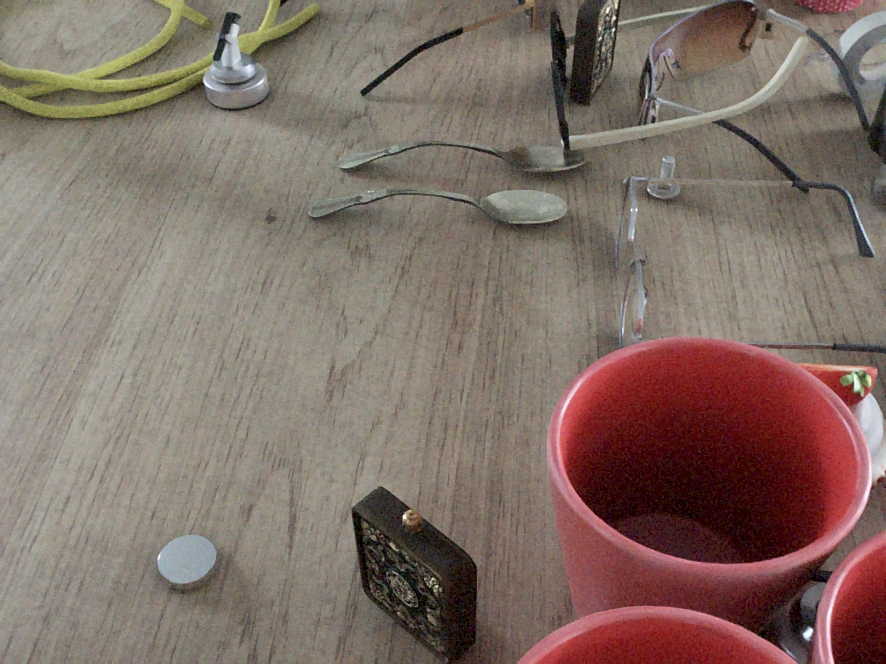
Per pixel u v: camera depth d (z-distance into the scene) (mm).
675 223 569
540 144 625
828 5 726
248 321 521
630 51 699
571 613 402
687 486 413
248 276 545
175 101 667
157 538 430
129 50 714
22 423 476
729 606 320
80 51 714
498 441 463
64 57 709
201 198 594
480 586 411
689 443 398
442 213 579
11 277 548
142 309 529
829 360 494
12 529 435
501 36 717
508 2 751
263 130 641
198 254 559
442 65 691
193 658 392
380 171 609
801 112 643
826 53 690
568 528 335
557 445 335
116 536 431
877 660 353
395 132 637
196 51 711
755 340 504
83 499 445
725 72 678
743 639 286
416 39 716
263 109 658
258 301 531
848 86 625
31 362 504
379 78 662
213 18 744
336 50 708
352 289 536
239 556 423
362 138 633
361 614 403
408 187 597
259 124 646
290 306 528
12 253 562
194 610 406
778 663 281
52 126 649
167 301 533
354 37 720
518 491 443
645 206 580
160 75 675
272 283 541
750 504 398
